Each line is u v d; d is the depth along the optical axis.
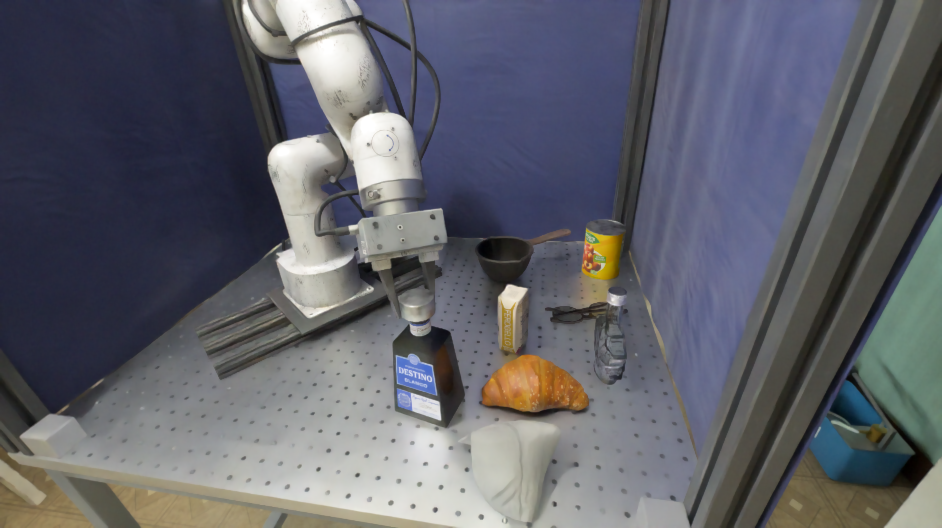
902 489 1.236
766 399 0.276
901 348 1.299
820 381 0.261
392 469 0.479
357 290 0.763
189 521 1.240
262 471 0.484
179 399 0.590
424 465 0.488
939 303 1.183
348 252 0.757
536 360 0.552
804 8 0.320
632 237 0.910
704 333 0.487
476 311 0.750
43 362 0.559
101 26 0.608
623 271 0.854
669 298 0.632
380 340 0.689
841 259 0.222
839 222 0.213
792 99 0.330
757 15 0.391
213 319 0.763
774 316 0.258
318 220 0.468
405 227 0.466
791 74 0.333
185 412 0.568
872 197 0.212
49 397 0.568
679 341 0.566
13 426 0.495
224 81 0.843
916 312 1.253
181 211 0.756
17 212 0.521
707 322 0.479
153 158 0.698
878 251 0.216
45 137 0.546
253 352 0.644
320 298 0.715
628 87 0.804
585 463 0.476
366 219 0.449
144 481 0.495
